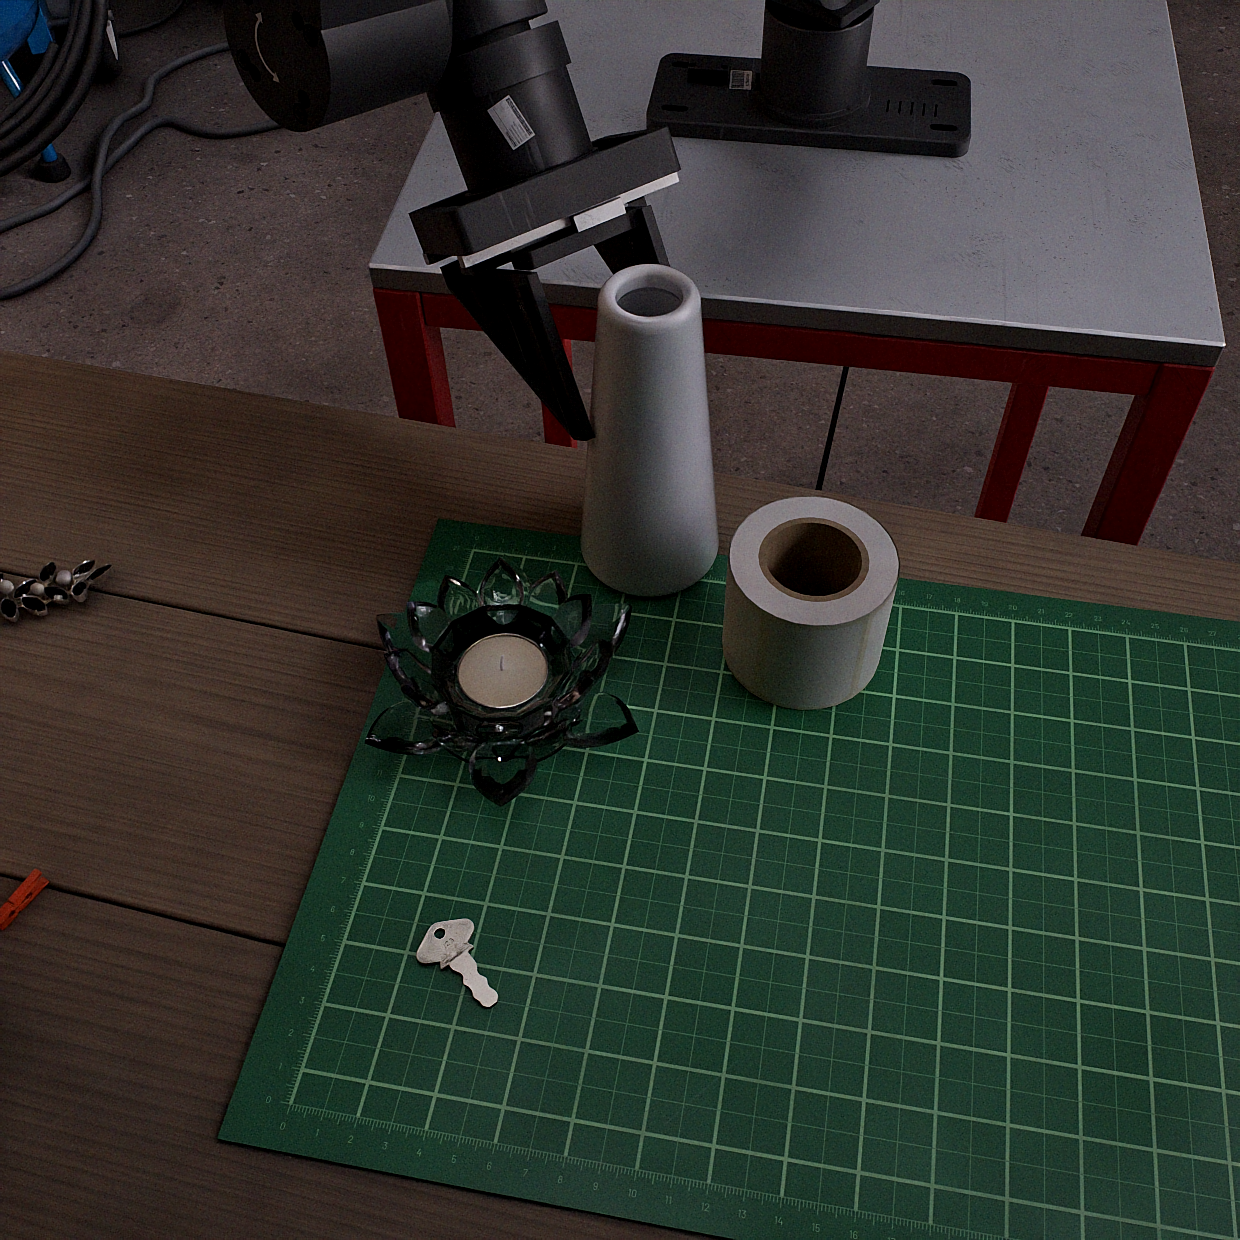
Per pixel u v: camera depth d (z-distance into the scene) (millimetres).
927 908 521
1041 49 831
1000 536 640
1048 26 847
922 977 503
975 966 506
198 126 2198
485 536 643
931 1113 472
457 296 593
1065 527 1647
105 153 2137
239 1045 495
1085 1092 476
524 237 539
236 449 686
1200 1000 496
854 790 553
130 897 533
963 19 854
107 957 517
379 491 666
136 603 625
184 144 2195
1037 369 693
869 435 1751
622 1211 454
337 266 1989
